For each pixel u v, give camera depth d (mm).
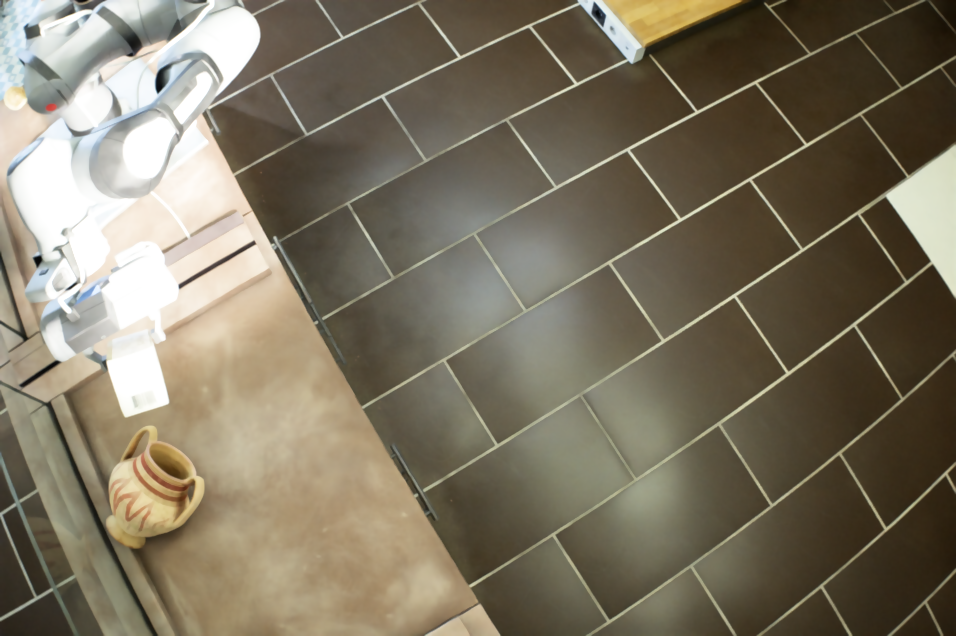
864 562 2176
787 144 2597
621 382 2328
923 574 2163
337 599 1275
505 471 2240
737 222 2497
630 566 2168
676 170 2546
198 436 1349
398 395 2297
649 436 2281
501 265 2427
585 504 2218
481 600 2130
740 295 2422
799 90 2671
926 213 2543
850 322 2407
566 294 2405
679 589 2150
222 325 1411
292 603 1270
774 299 2422
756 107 2637
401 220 2462
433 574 1293
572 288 2411
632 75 2655
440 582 1290
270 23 2687
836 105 2660
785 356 2366
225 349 1398
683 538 2194
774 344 2377
